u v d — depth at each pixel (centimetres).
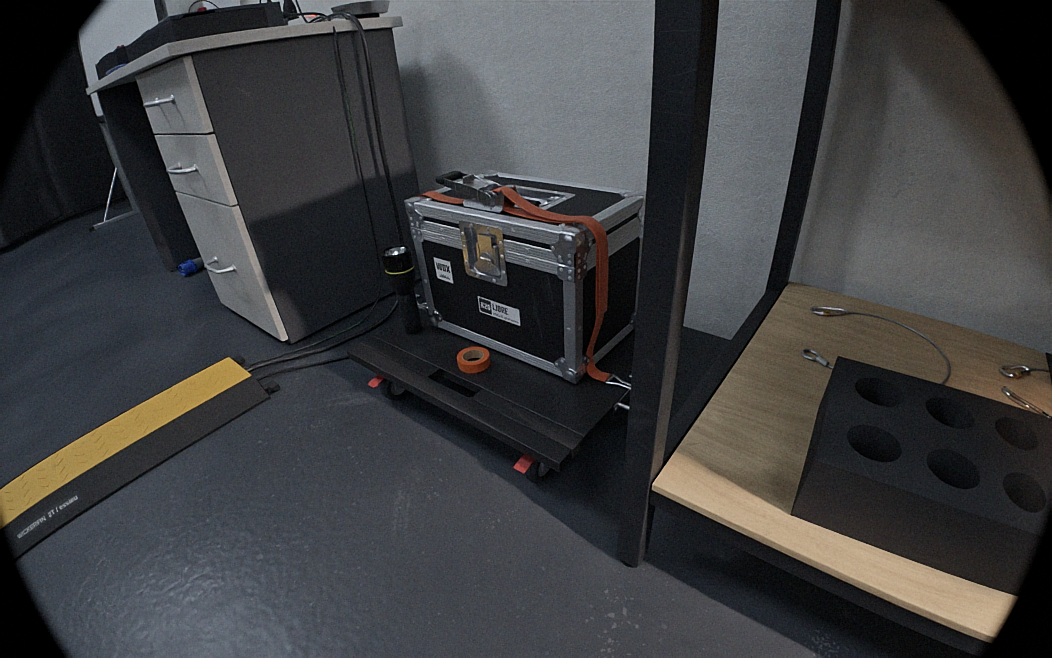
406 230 141.0
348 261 128.9
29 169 246.3
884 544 44.9
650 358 46.3
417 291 146.6
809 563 46.1
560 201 81.6
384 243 136.3
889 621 56.5
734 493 53.4
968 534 38.7
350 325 131.8
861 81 72.6
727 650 56.7
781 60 78.9
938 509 39.6
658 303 42.7
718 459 57.7
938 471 45.8
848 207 84.0
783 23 75.5
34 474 82.1
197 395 101.6
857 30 69.0
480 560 70.3
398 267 91.7
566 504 77.7
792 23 74.7
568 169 118.8
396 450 90.5
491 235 80.4
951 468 44.7
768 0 75.0
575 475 82.6
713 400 66.7
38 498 76.8
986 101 61.1
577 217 71.5
